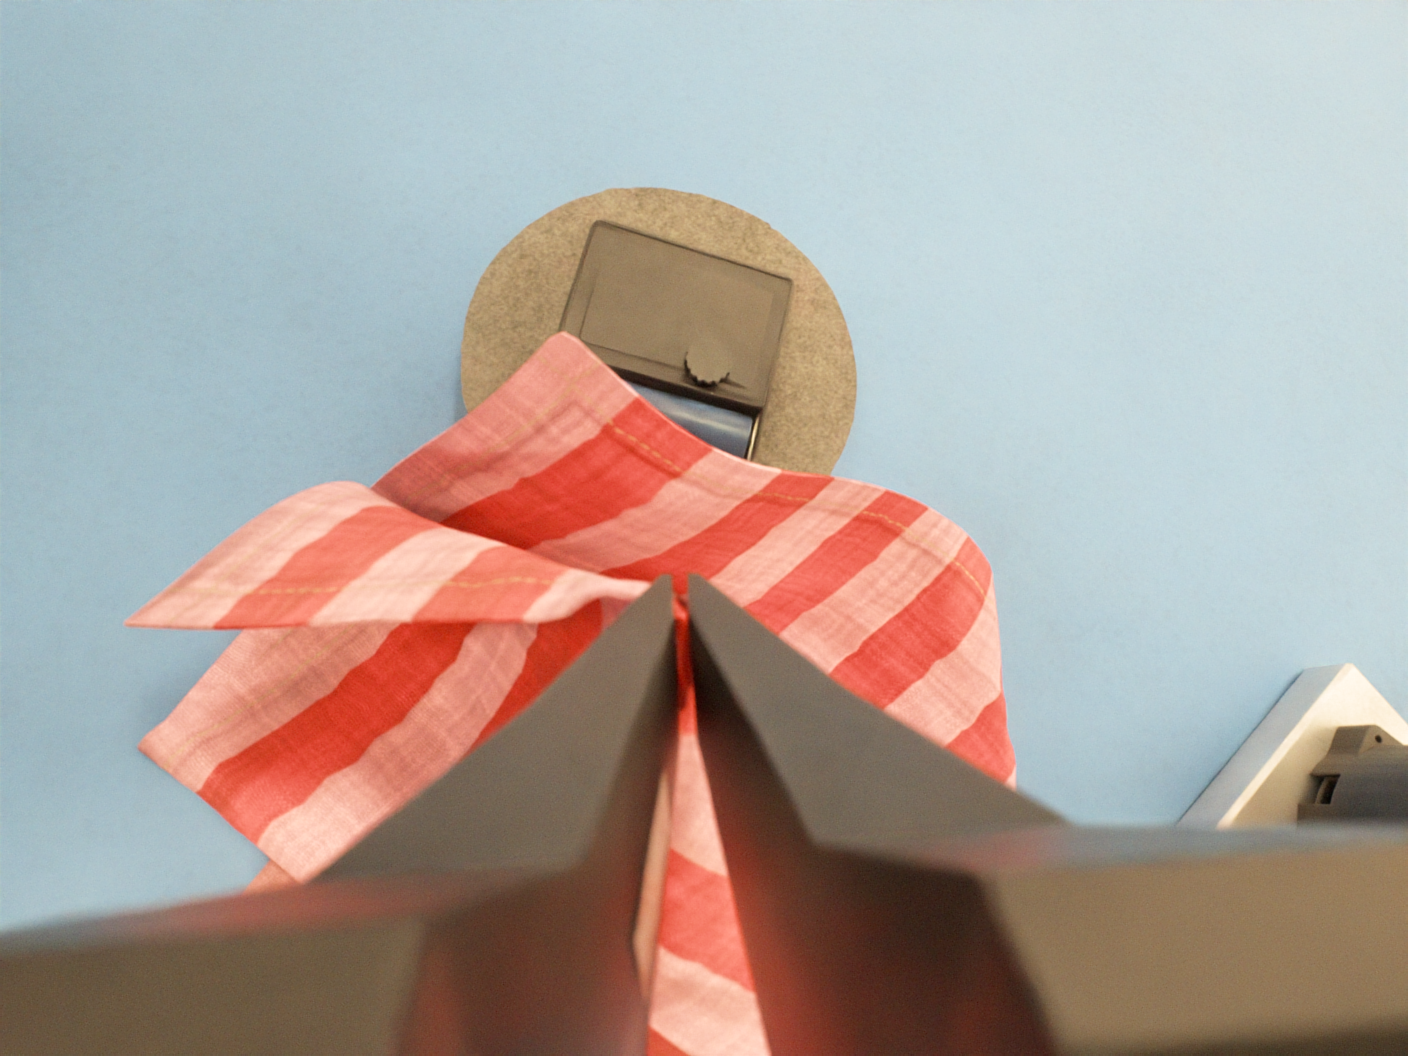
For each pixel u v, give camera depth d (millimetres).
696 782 107
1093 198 309
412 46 266
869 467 251
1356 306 320
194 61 247
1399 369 314
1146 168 320
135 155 234
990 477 259
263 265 231
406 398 227
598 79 277
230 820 179
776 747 57
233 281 228
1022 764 231
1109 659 247
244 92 248
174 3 252
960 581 218
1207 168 327
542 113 268
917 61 312
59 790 182
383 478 192
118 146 233
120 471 206
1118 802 233
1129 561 260
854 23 312
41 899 175
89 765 185
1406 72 377
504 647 186
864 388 260
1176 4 357
